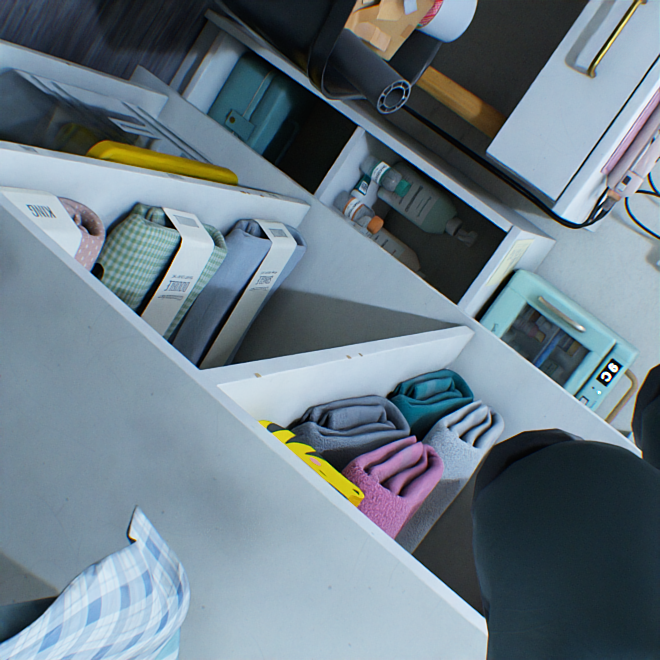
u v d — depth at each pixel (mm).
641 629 58
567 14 1761
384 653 573
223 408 609
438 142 1874
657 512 60
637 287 1736
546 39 1779
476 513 66
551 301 1529
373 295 1442
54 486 667
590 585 58
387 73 1018
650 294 1727
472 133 1846
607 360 1499
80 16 1400
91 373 649
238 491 608
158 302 1108
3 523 689
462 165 1857
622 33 1300
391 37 1171
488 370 1377
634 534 59
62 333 658
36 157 871
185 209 1165
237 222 1297
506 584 61
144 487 636
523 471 64
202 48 1673
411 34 1264
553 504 60
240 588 611
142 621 441
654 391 79
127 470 641
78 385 654
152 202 1091
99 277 1052
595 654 58
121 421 641
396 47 1199
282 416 847
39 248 663
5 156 834
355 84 1040
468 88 1845
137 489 639
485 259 1830
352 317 1457
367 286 1445
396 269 1426
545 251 1746
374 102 1025
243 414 615
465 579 1404
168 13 1565
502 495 64
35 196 871
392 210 1900
